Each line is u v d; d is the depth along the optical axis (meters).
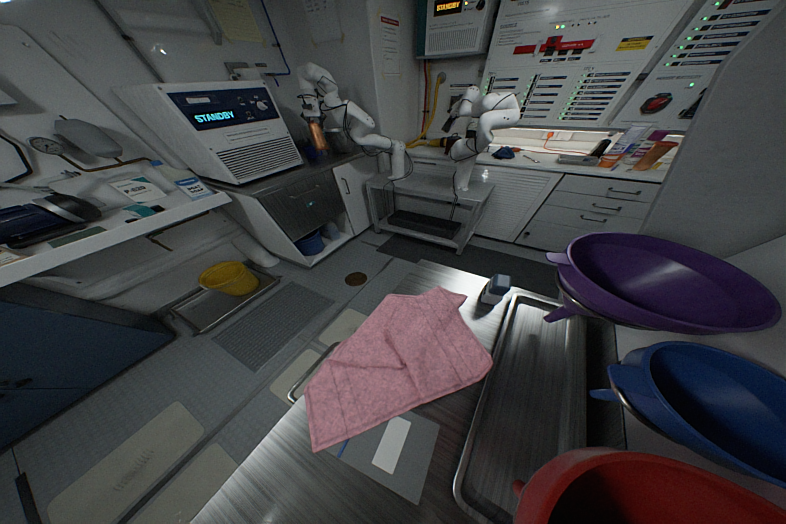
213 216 1.363
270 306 1.447
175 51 0.946
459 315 0.387
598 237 0.243
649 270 0.240
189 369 1.144
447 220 1.797
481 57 1.291
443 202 1.801
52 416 1.001
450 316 0.382
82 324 0.899
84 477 0.837
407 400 0.294
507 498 0.222
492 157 1.382
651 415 0.129
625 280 0.255
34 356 0.830
